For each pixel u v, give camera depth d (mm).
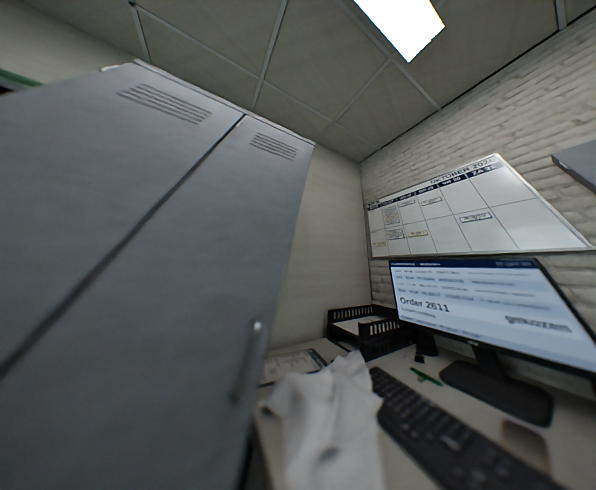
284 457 267
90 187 278
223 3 778
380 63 990
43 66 706
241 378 241
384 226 1187
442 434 297
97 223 261
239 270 335
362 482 236
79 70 776
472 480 232
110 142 325
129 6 795
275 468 252
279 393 362
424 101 1206
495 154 811
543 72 819
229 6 787
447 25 829
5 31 695
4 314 187
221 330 276
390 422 321
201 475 202
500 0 749
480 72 1022
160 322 245
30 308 197
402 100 1203
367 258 1191
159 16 824
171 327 249
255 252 369
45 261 219
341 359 529
